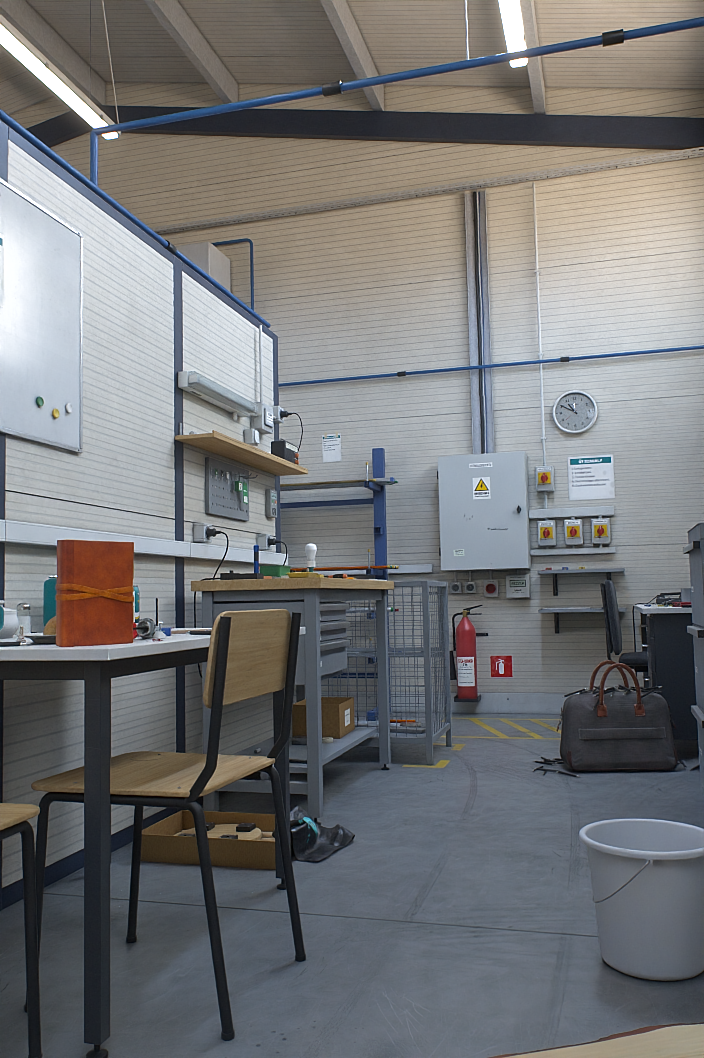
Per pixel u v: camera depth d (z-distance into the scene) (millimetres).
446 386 6557
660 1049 1563
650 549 6095
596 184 6361
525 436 6376
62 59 6918
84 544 1740
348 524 6687
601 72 6205
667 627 4450
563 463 6291
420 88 6767
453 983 1915
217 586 3399
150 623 1978
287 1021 1758
